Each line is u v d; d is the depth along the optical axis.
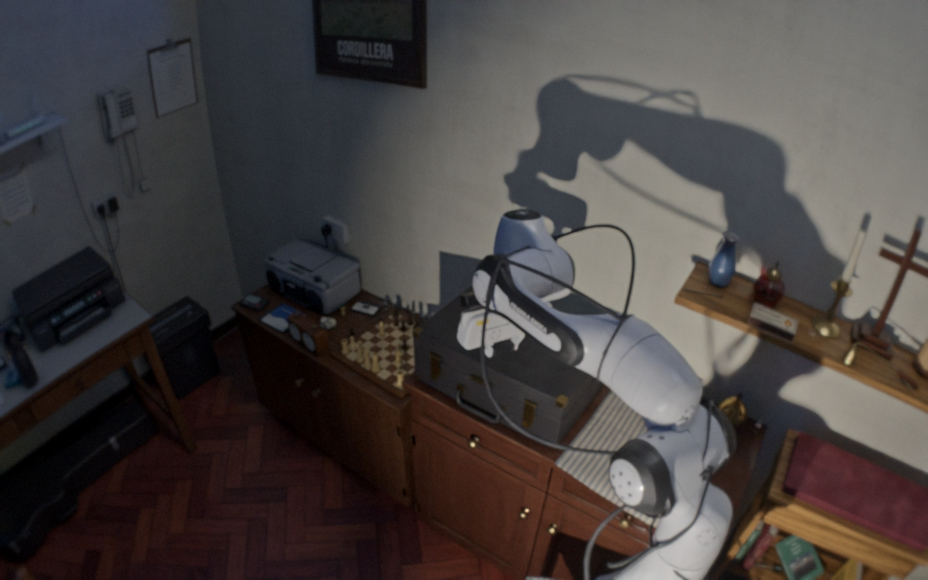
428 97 1.590
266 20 1.830
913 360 0.988
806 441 1.227
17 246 1.767
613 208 1.412
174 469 2.189
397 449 1.852
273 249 2.529
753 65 1.008
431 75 1.543
